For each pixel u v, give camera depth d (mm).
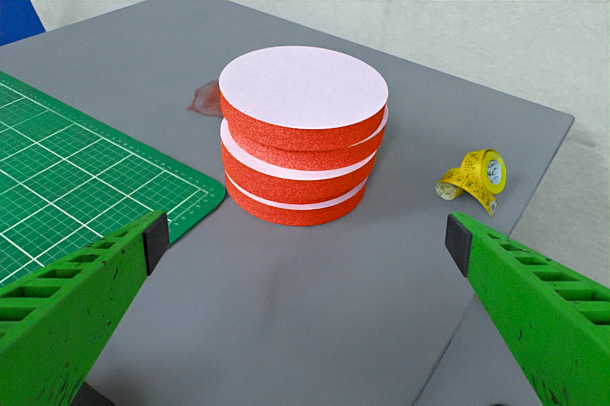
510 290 101
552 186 713
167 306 361
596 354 71
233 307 362
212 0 864
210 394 310
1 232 407
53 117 545
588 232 717
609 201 671
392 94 625
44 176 465
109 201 442
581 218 712
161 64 664
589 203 691
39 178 462
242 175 395
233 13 820
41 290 91
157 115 563
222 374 321
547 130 573
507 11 618
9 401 70
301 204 417
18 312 83
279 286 379
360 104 380
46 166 477
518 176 501
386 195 469
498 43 648
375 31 756
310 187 380
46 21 1441
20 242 399
